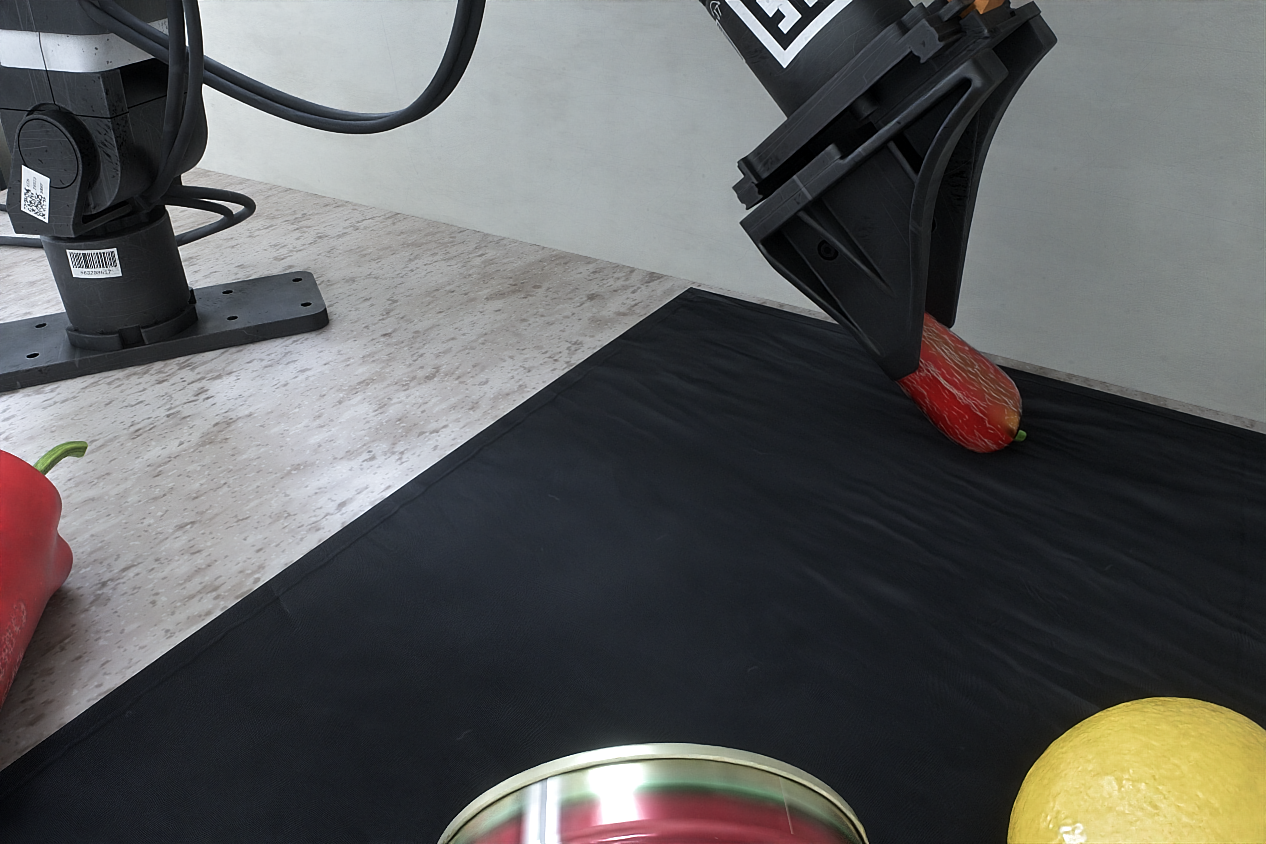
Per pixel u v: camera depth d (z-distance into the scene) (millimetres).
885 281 311
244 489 350
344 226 625
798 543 320
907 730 248
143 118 387
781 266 316
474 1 359
